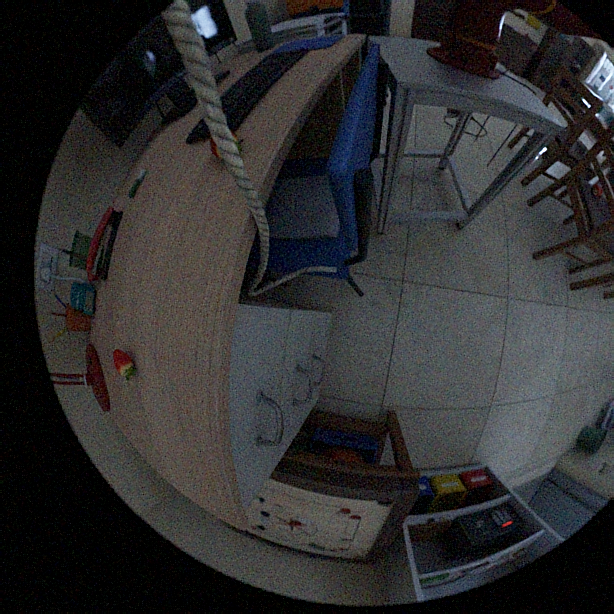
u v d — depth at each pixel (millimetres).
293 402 408
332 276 479
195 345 142
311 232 481
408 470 372
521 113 263
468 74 263
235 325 191
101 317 138
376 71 210
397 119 329
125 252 164
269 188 195
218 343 145
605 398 664
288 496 283
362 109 148
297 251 490
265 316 263
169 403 124
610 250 496
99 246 131
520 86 280
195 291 153
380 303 894
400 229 967
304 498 284
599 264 642
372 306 892
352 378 824
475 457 703
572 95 1278
